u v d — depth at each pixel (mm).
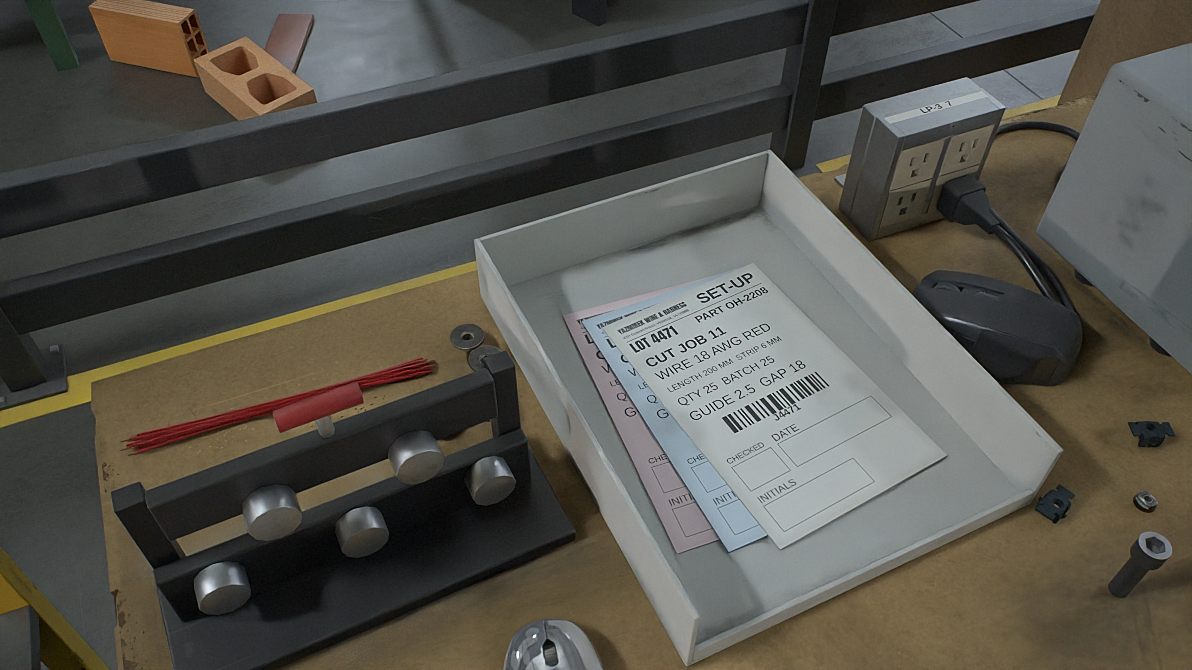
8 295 1574
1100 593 581
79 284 1612
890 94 2100
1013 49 2162
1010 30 2146
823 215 732
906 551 582
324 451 507
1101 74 1903
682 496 621
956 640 561
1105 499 627
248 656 540
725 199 792
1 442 1632
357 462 525
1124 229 697
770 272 763
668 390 677
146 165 1513
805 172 2124
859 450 643
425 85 1634
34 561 1482
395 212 1776
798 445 646
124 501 488
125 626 564
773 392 677
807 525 604
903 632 564
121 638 559
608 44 1725
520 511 604
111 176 1502
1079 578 588
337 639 554
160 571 524
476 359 693
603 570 590
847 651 556
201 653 541
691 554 594
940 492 625
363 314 735
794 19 1843
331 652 554
